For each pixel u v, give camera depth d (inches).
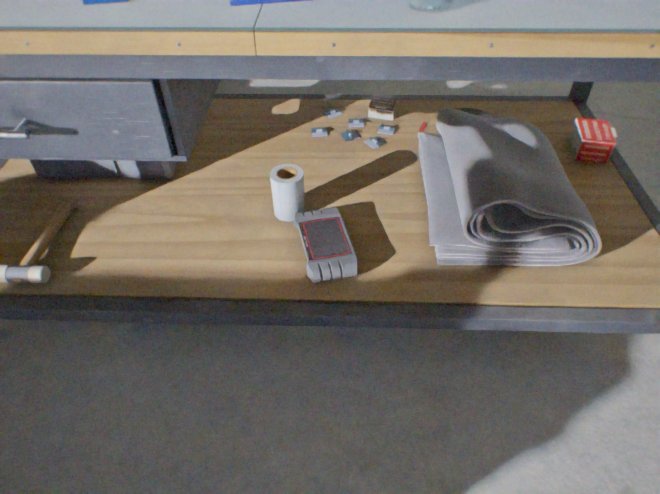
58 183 56.92
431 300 44.12
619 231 50.31
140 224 51.74
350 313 43.32
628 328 42.91
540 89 90.49
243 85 92.67
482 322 43.01
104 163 56.13
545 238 46.05
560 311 43.26
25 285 45.83
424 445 43.76
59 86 28.73
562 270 46.56
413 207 53.30
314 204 53.81
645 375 48.50
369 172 57.89
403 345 51.24
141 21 25.57
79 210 53.45
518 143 52.19
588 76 27.30
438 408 46.24
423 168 56.88
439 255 46.49
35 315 44.48
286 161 59.63
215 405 46.66
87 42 25.53
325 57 27.06
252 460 42.96
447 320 42.98
